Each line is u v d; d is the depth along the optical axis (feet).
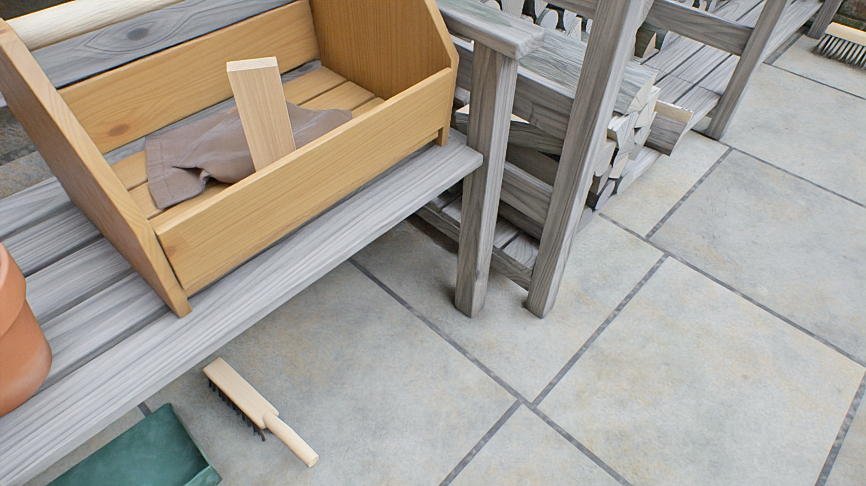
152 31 2.593
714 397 3.362
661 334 3.668
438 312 3.751
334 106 2.778
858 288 3.975
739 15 6.152
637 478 3.017
